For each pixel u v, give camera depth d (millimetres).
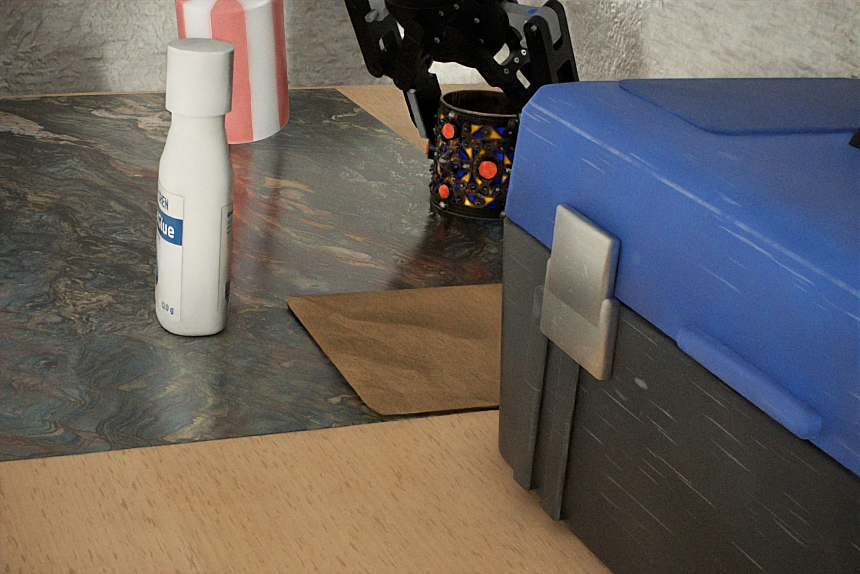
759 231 464
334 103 1166
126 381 685
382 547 572
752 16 946
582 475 577
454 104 964
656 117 555
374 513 595
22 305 755
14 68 1163
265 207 925
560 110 574
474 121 918
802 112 575
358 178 994
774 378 456
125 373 692
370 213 931
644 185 518
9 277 787
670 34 1032
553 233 576
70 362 698
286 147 1047
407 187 985
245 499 597
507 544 582
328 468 626
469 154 925
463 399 692
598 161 545
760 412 464
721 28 977
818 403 438
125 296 777
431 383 707
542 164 582
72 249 833
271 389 690
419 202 958
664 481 521
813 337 439
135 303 769
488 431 670
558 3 849
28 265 805
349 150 1052
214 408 667
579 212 558
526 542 584
